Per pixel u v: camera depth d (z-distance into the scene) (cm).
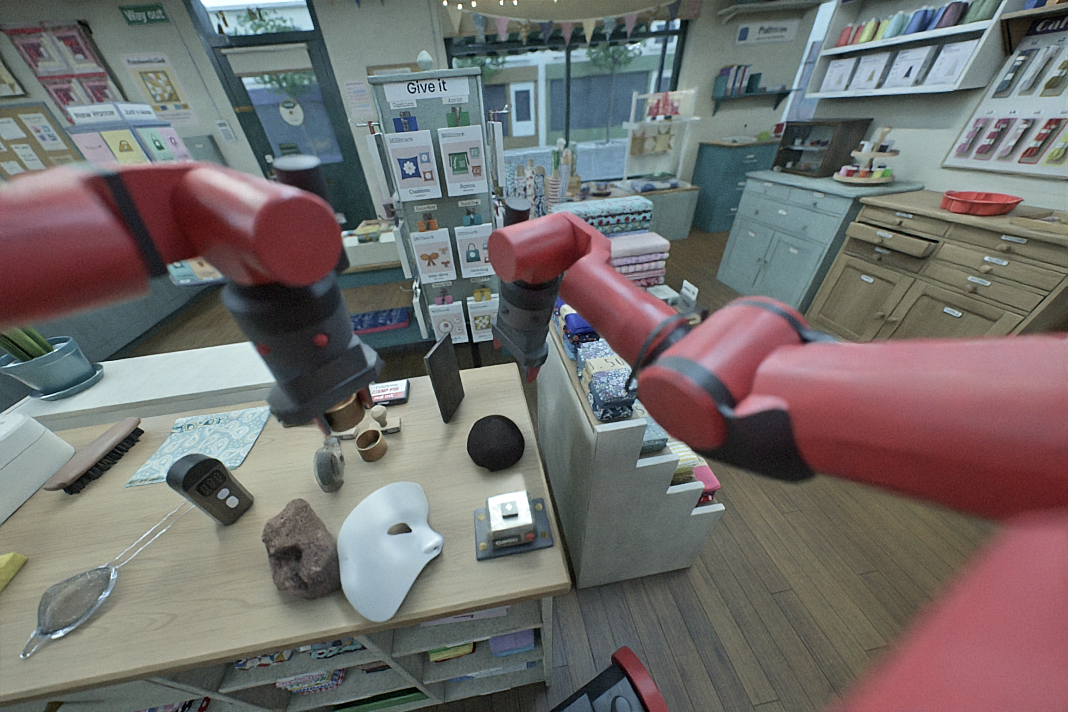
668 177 357.8
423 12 298.5
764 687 93.8
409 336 224.0
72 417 79.2
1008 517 14.1
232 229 21.0
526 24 304.1
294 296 26.6
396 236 106.2
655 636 104.5
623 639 104.5
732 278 281.6
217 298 353.7
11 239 14.7
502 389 75.4
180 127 320.2
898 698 5.3
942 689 5.1
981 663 5.3
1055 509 12.7
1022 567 6.4
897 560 115.9
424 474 58.9
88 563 50.8
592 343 78.2
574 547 110.8
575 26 315.9
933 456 15.2
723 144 357.2
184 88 304.9
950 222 150.5
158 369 89.6
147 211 22.4
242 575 47.7
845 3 195.9
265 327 26.7
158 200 22.7
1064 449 12.1
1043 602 5.7
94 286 17.2
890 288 176.4
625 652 90.4
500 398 73.1
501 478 57.1
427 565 46.9
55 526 56.2
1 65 276.1
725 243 369.4
